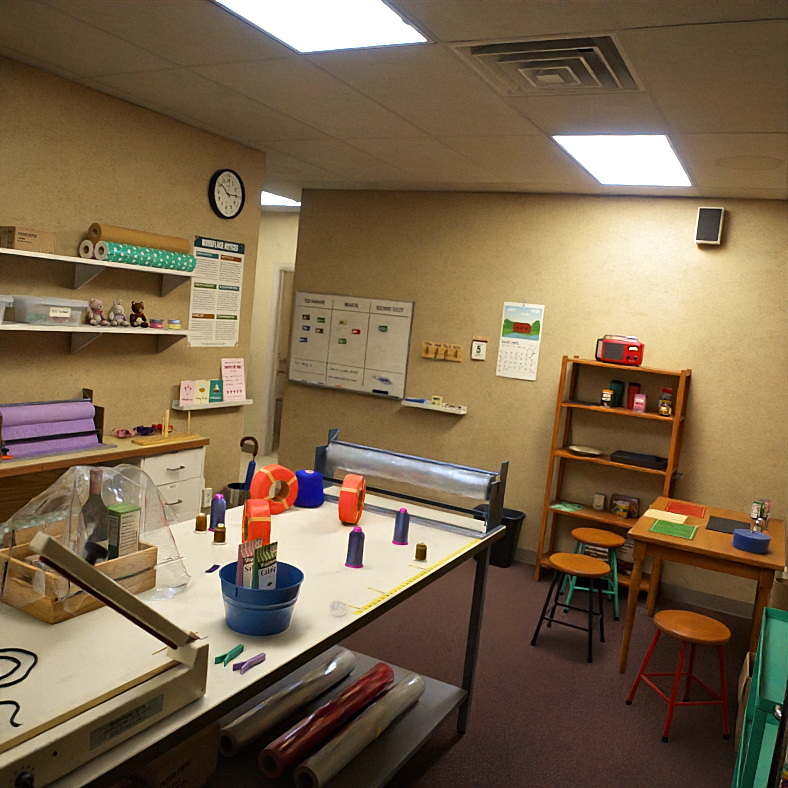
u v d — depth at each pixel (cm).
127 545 194.6
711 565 353.0
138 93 359.5
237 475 500.6
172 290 412.4
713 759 303.4
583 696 348.0
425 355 564.5
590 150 383.9
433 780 272.7
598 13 216.1
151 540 239.3
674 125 321.5
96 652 162.3
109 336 388.8
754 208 456.7
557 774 283.7
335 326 604.8
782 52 228.0
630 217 492.5
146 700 134.1
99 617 179.7
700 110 296.3
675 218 479.1
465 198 547.3
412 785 268.5
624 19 218.4
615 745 307.9
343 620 193.6
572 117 327.3
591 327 508.6
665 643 418.4
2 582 180.9
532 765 288.2
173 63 305.7
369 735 252.1
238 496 476.7
